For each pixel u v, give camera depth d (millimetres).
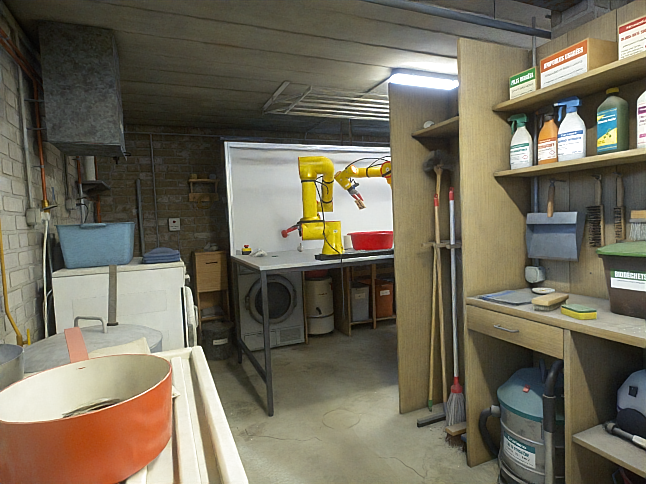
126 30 1872
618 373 1399
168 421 471
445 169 2214
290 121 3721
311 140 4227
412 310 2272
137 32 1896
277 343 3535
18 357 585
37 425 367
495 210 1766
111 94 1862
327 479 1729
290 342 3585
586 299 1571
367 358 3193
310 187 2423
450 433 1928
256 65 2355
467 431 1765
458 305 2357
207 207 3783
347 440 2024
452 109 2297
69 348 573
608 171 1526
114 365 551
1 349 653
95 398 541
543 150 1615
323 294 3800
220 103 3055
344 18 1853
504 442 1620
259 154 3254
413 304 2273
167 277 1864
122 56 2148
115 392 550
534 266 1825
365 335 3820
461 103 1669
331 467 1811
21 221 1624
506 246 1801
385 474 1743
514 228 1817
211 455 474
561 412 1449
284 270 2312
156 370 537
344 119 3740
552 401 1372
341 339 3728
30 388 484
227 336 3338
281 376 2901
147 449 429
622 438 1277
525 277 1848
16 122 1646
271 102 3078
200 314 3692
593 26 1543
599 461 1373
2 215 1433
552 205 1649
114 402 548
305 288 3814
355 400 2466
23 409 472
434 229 2315
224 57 2221
